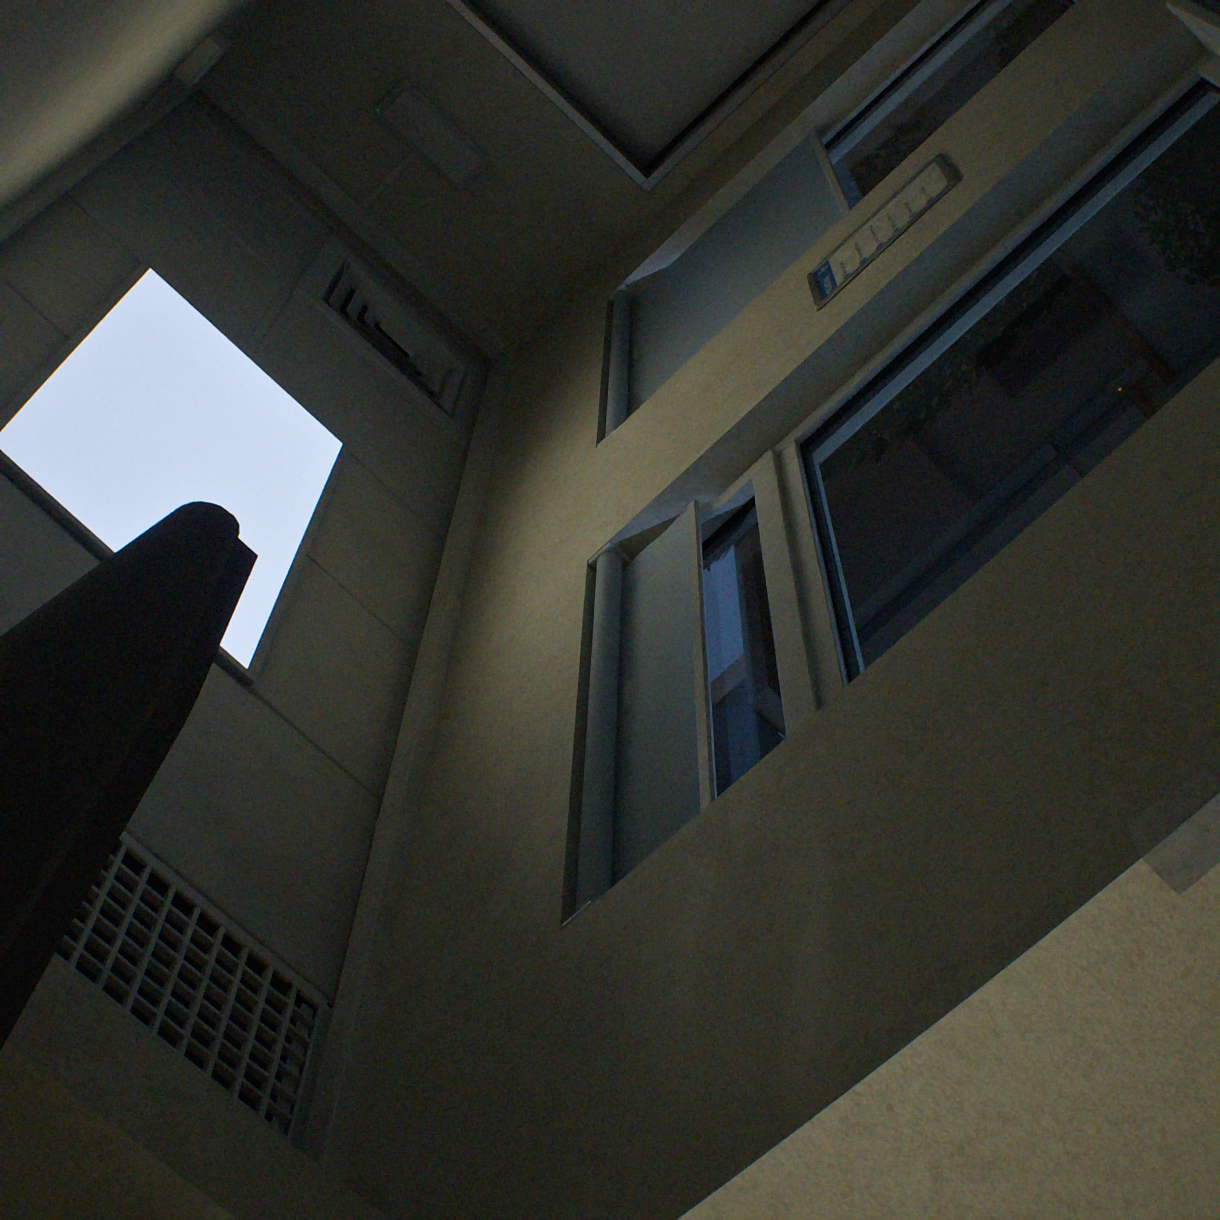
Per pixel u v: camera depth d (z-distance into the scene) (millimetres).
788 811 2244
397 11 5375
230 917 2865
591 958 2366
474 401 5411
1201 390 2181
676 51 5518
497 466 4782
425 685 3696
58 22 2313
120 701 58
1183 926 1674
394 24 5389
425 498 4647
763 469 3431
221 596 69
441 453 4950
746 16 5476
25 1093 1765
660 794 2709
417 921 2927
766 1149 1773
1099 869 1687
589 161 5525
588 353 4916
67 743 55
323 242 5452
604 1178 1958
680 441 3693
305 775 3318
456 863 2978
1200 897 1664
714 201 5160
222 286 4607
